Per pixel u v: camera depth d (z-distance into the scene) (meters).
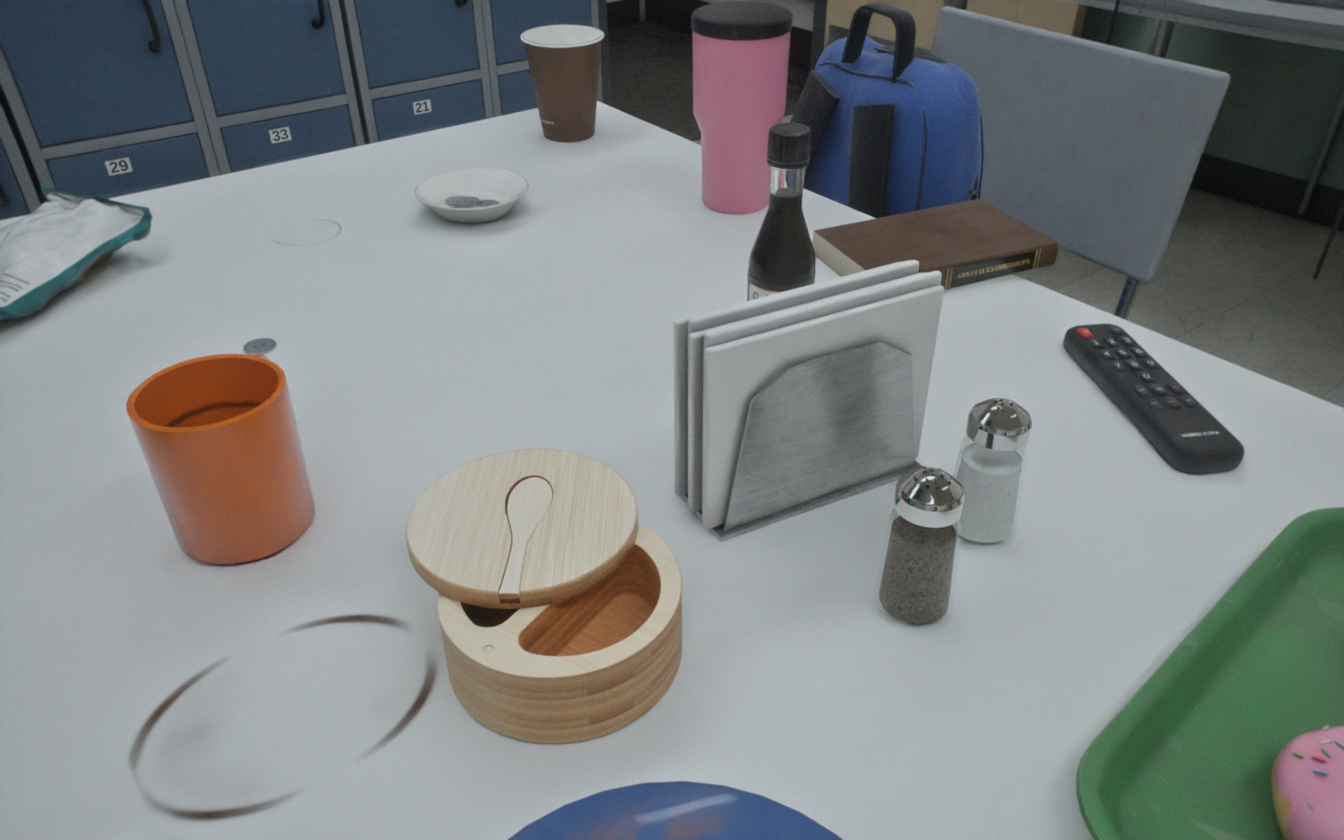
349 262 0.930
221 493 0.563
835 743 0.489
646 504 0.638
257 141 2.090
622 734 0.493
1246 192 2.934
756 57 0.928
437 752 0.486
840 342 0.585
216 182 1.090
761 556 0.598
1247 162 2.908
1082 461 0.674
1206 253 2.677
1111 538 0.611
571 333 0.821
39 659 0.537
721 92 0.947
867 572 0.586
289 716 0.504
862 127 1.078
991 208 0.968
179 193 1.064
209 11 1.940
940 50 1.369
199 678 0.525
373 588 0.578
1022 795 0.466
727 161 0.989
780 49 0.937
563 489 0.560
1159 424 0.680
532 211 1.028
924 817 0.456
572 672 0.465
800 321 0.571
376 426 0.712
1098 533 0.615
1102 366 0.742
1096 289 2.515
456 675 0.496
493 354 0.793
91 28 1.842
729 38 0.918
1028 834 0.450
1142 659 0.533
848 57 1.127
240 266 0.922
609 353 0.794
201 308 0.856
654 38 4.546
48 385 0.757
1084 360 0.761
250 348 0.798
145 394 0.576
